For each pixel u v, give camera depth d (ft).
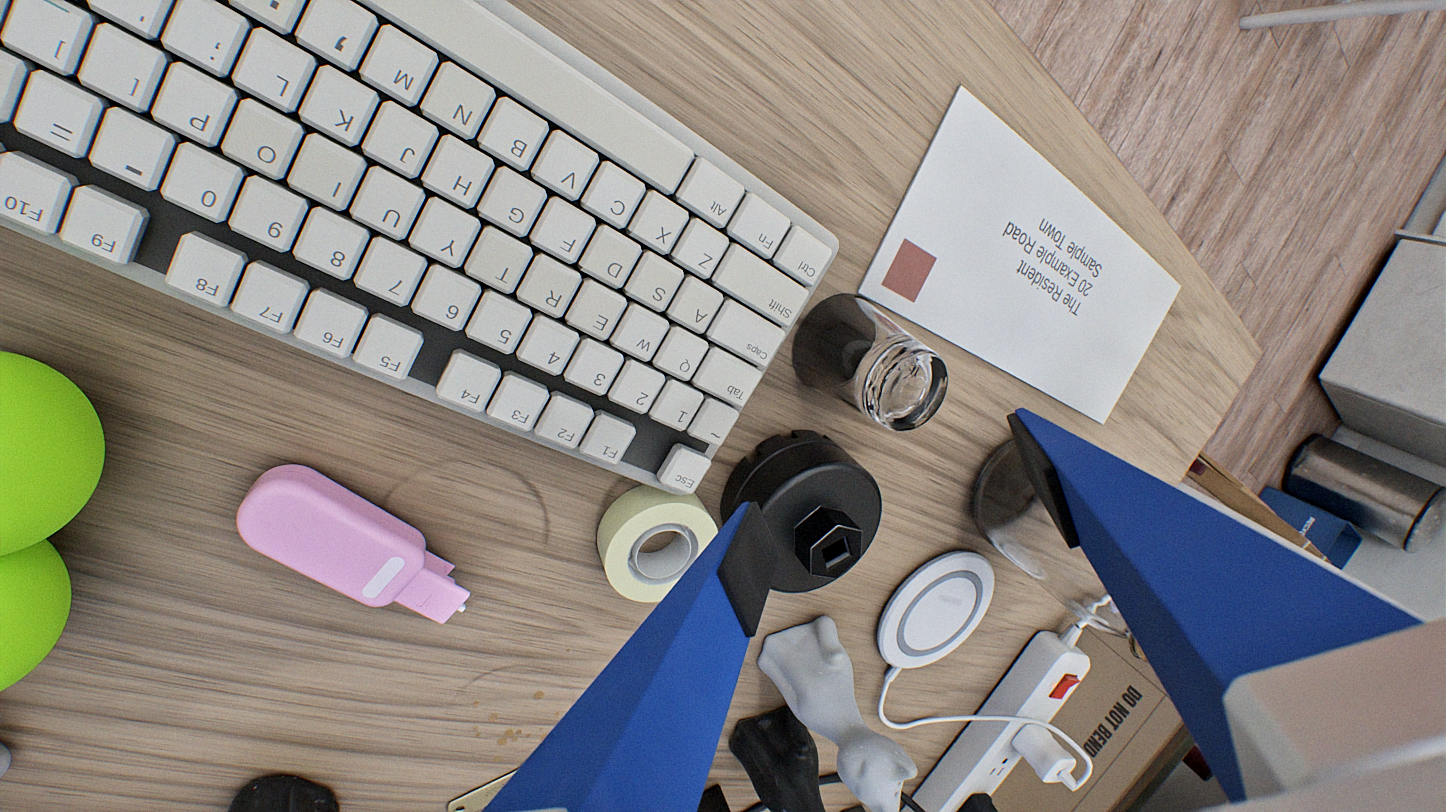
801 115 0.830
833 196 0.892
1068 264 1.111
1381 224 6.292
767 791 1.134
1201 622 0.168
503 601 0.939
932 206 0.953
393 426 0.782
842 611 1.240
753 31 0.766
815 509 0.942
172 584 0.744
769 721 1.250
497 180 0.639
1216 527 0.204
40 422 0.516
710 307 0.782
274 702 0.858
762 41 0.774
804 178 0.865
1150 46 4.076
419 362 0.706
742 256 0.776
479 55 0.594
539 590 0.955
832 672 1.099
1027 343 1.145
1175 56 4.196
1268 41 4.517
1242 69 4.512
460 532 0.870
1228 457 6.685
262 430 0.723
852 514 0.976
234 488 0.734
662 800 0.250
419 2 0.558
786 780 1.128
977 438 1.198
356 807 0.983
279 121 0.544
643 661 0.298
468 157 0.620
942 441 1.163
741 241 0.775
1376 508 6.529
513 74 0.612
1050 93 0.966
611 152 0.676
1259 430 6.770
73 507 0.559
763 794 1.147
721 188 0.737
